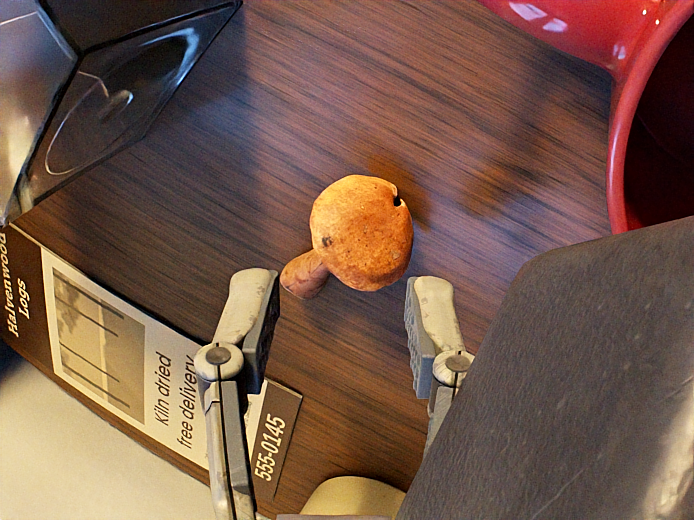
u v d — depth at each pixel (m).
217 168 0.215
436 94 0.190
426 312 0.163
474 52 0.182
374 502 0.265
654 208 0.133
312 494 0.283
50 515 0.261
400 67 0.188
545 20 0.094
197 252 0.235
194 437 0.293
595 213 0.201
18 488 0.259
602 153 0.191
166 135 0.212
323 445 0.276
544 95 0.185
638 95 0.084
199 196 0.222
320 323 0.241
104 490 0.294
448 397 0.137
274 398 0.264
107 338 0.270
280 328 0.246
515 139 0.193
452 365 0.145
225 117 0.205
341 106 0.197
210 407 0.121
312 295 0.217
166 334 0.258
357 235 0.186
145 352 0.268
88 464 0.300
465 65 0.185
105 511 0.285
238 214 0.223
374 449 0.271
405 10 0.179
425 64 0.186
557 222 0.204
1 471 0.259
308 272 0.207
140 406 0.291
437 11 0.178
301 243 0.224
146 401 0.288
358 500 0.263
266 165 0.211
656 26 0.081
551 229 0.206
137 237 0.237
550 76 0.182
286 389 0.262
